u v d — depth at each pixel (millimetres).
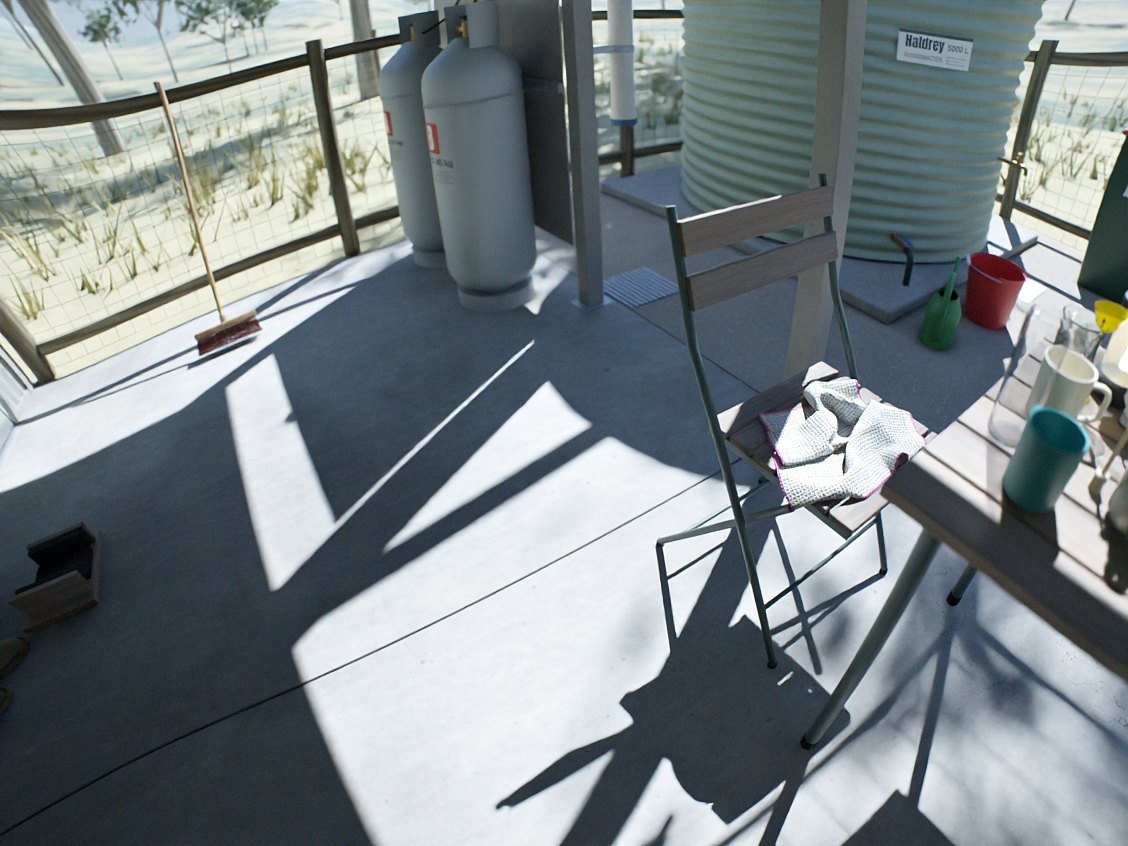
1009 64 2075
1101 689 1030
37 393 2226
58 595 1273
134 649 1214
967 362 2077
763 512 1076
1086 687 1038
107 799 939
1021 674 1091
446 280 2727
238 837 894
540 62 1986
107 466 1786
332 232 2963
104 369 2354
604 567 1451
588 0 1714
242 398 2076
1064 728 977
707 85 2651
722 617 1321
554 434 1845
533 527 1560
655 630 1306
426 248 2843
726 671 1212
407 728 1121
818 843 886
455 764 1061
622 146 3711
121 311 2431
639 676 1217
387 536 1545
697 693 1176
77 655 1189
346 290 2728
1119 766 914
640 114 5757
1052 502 551
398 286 2714
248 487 1698
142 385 2207
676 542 1502
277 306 2665
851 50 1055
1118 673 421
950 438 676
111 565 1428
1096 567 498
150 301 2511
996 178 2562
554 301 2507
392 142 2472
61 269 3784
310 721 1116
